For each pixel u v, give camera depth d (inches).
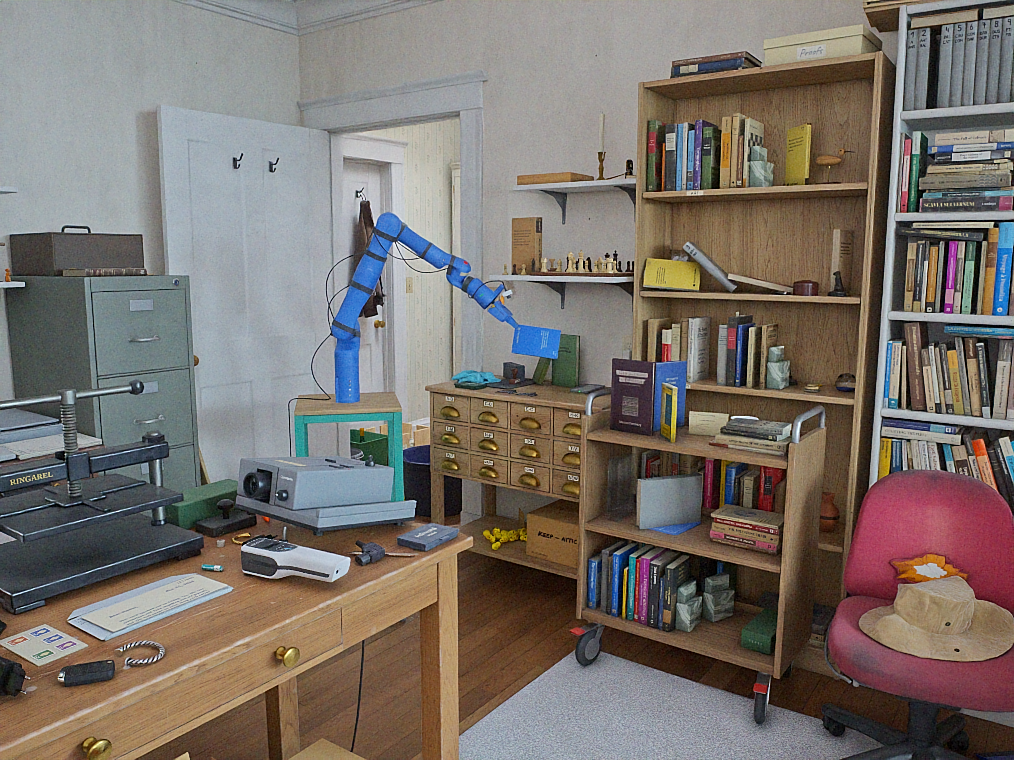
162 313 116.13
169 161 134.18
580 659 104.70
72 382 111.56
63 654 45.04
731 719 93.39
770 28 108.94
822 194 102.32
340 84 157.69
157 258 142.19
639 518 102.08
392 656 108.91
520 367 132.63
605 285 128.74
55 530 52.01
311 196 158.75
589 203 128.63
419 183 225.99
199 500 67.47
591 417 103.56
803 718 93.46
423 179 227.21
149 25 136.74
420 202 227.05
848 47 93.46
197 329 141.81
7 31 118.36
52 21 123.55
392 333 222.46
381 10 148.60
